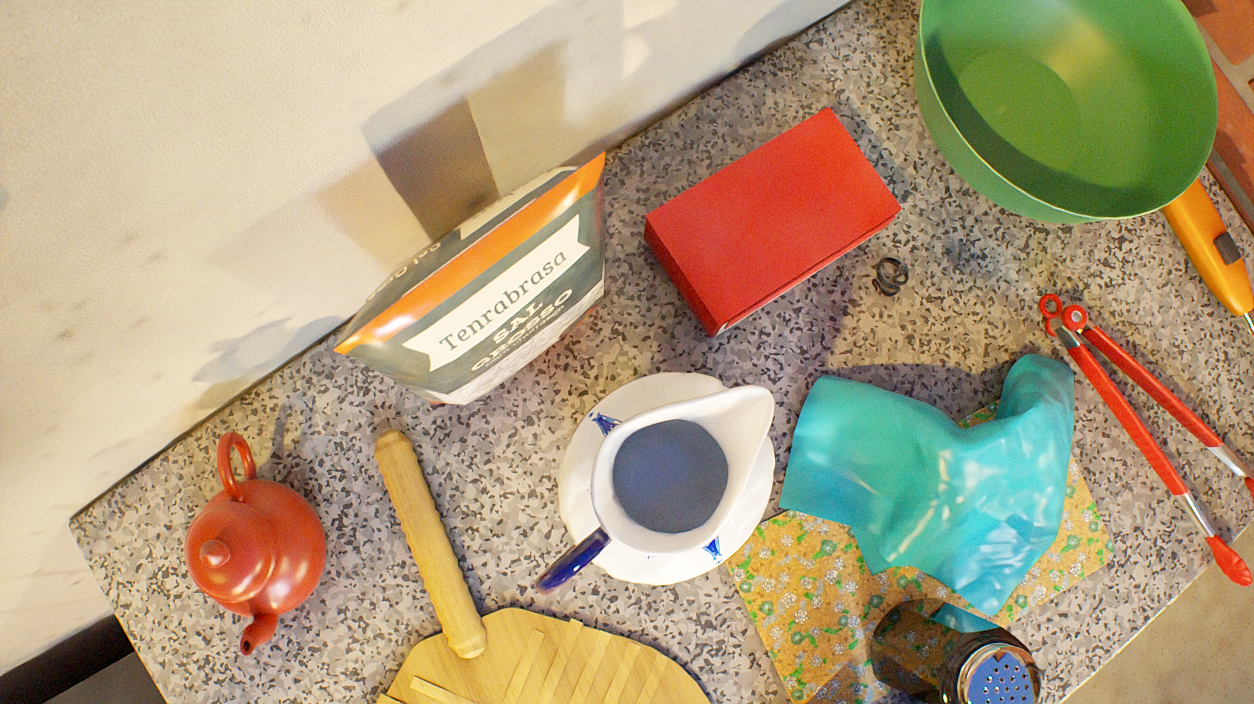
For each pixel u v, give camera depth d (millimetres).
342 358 530
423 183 438
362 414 525
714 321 498
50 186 254
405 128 377
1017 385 502
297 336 509
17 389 343
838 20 573
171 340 406
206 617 503
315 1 266
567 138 503
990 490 471
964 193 555
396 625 505
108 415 429
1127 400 535
